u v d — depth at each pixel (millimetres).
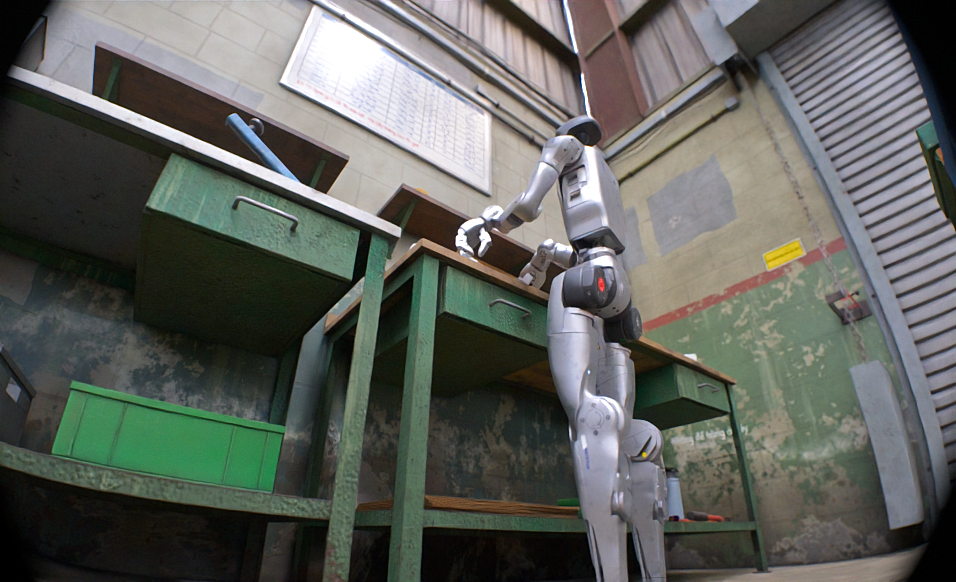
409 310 1268
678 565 2233
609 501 760
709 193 2784
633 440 993
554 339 958
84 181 896
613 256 1120
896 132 1876
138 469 738
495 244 2099
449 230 2013
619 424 824
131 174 884
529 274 1492
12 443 780
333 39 2203
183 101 1409
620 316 1108
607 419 822
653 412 1854
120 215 1002
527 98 3194
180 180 816
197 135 1540
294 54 1995
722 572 1827
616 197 1227
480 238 1308
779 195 2392
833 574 1187
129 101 1393
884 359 1763
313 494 1342
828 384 1933
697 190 2866
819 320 2047
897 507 1372
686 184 2952
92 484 569
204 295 1035
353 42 2290
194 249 870
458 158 2453
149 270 940
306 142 1581
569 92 4220
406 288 1294
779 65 2534
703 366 1829
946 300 1558
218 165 870
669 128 3216
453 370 1453
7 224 1016
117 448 729
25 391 818
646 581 883
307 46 2070
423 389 976
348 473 807
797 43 2460
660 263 2943
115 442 729
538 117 3150
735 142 2721
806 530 1812
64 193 927
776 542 1897
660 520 915
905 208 1789
